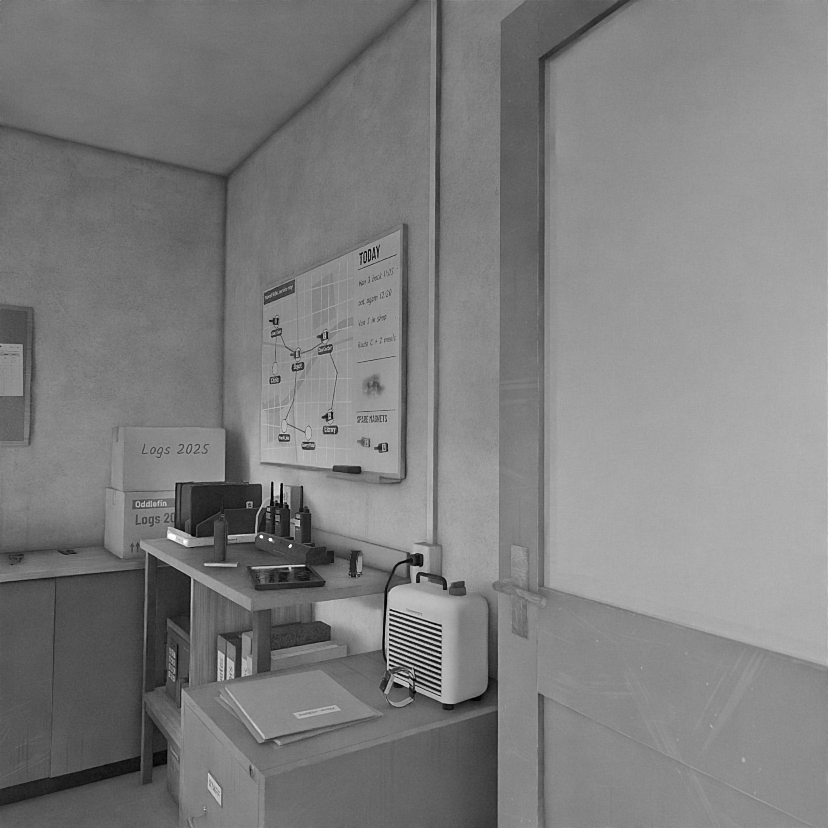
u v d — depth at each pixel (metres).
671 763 0.900
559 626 1.069
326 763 1.170
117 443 2.718
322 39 2.117
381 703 1.418
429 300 1.811
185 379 3.102
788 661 0.755
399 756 1.254
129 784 2.470
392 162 2.015
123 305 2.961
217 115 2.622
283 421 2.567
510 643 1.171
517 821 1.143
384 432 1.975
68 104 2.546
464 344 1.708
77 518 2.835
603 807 0.999
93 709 2.435
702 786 0.859
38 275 2.779
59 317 2.818
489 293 1.635
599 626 0.997
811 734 0.732
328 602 2.264
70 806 2.320
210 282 3.180
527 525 1.142
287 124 2.663
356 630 2.107
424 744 1.286
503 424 1.205
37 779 2.329
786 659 0.758
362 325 2.099
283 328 2.593
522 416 1.161
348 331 2.171
